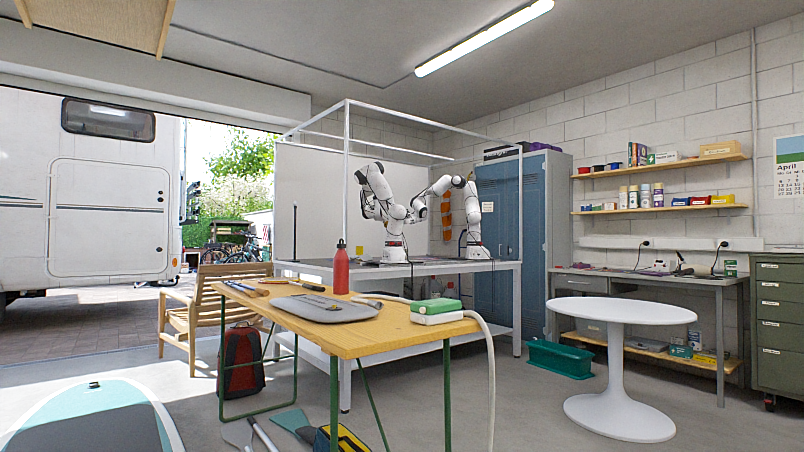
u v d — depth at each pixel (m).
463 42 2.817
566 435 1.970
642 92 3.205
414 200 3.245
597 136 3.498
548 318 3.375
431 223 5.276
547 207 3.395
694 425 2.086
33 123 3.956
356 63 3.223
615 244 3.310
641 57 3.082
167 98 3.212
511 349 3.503
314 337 1.030
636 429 1.957
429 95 3.931
